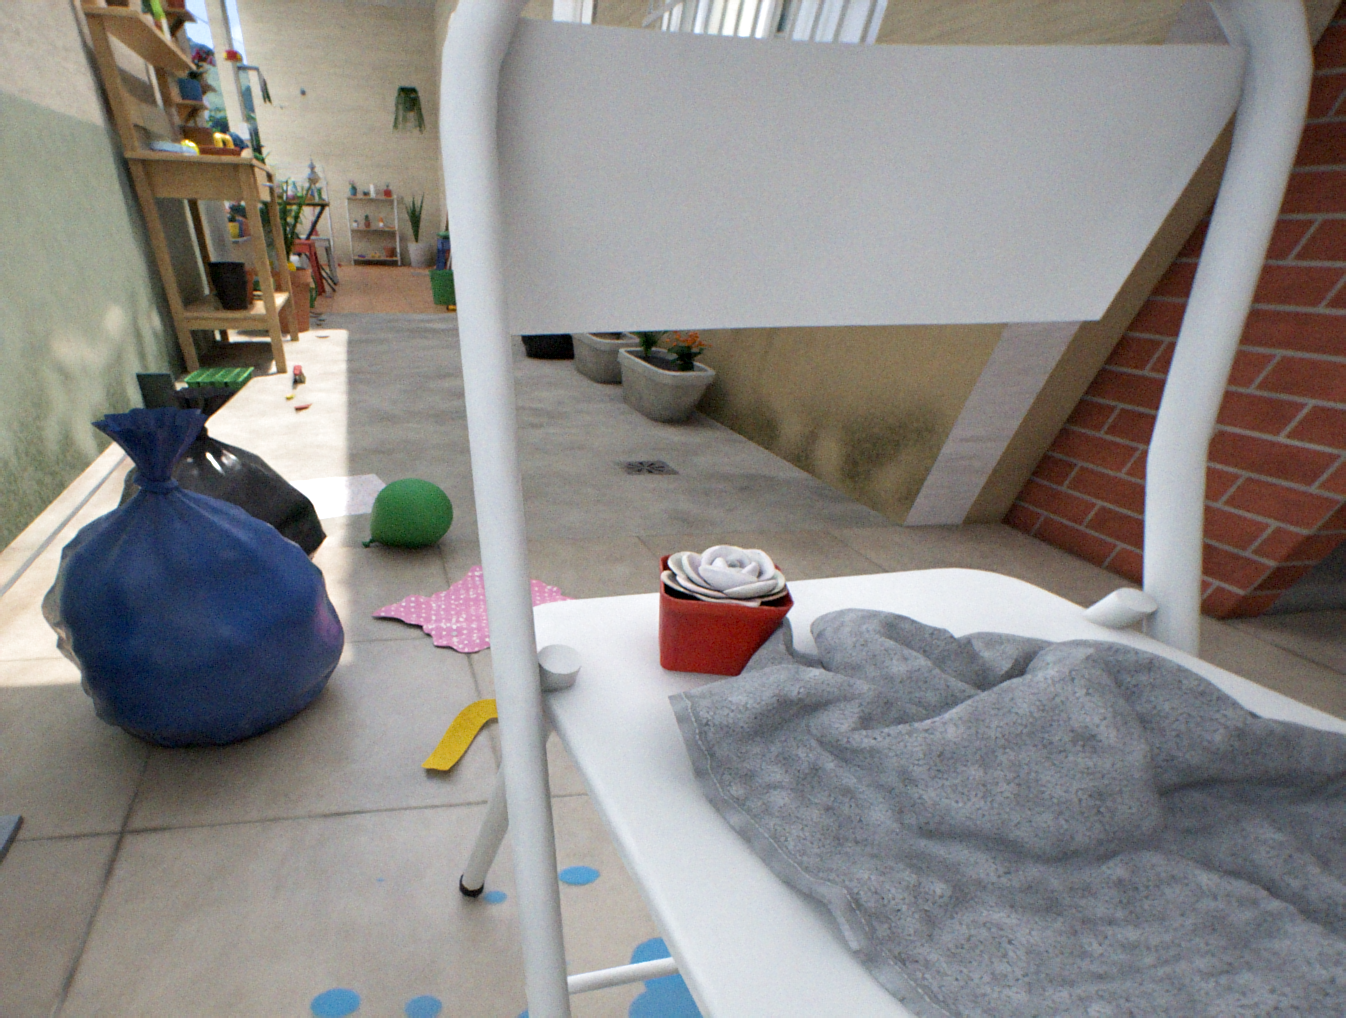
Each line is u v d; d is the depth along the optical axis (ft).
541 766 1.113
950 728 0.809
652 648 1.275
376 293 21.036
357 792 2.911
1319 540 3.909
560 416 8.429
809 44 1.015
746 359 7.549
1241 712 0.852
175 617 2.614
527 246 1.070
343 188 30.265
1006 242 1.244
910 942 0.749
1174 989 0.649
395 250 32.059
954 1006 0.690
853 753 0.888
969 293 1.296
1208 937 0.700
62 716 3.316
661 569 1.170
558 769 3.049
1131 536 4.695
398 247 31.304
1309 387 3.827
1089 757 0.780
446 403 8.925
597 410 8.721
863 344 5.789
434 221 31.484
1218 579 4.258
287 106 28.298
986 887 0.811
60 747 3.125
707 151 1.063
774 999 0.706
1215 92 1.135
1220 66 1.113
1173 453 1.278
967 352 4.823
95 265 7.275
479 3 0.856
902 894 0.774
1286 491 3.937
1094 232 1.250
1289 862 0.759
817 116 1.076
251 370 9.985
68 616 2.619
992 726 0.810
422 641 3.939
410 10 26.964
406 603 4.227
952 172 1.163
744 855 0.864
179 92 12.344
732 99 1.029
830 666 1.120
